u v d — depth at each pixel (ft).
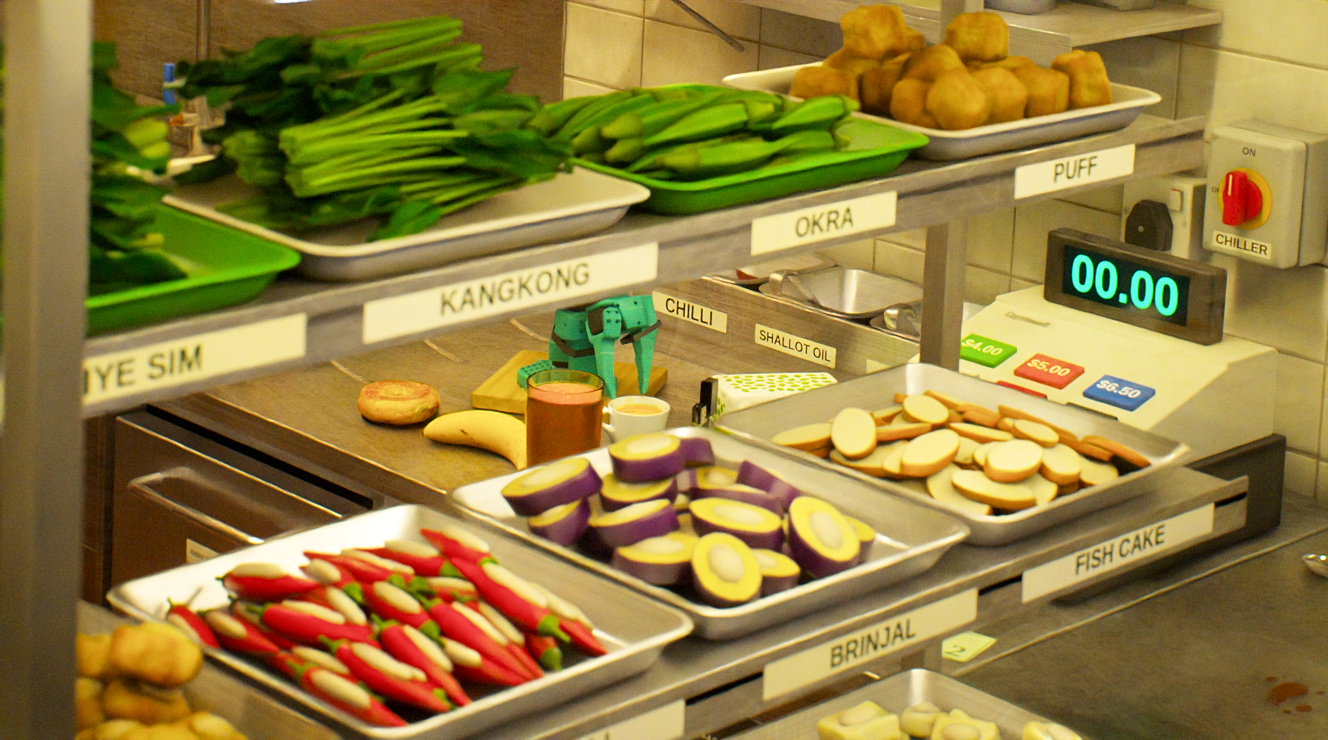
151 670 4.988
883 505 6.295
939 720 7.038
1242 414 8.897
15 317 3.746
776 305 10.222
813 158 5.965
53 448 3.766
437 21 5.671
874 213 5.931
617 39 11.652
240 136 5.254
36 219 3.693
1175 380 8.767
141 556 10.382
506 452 9.344
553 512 6.103
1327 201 9.275
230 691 5.147
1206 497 6.664
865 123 6.252
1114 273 9.167
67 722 3.854
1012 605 6.164
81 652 5.149
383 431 9.624
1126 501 6.643
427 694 5.204
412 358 10.467
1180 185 9.522
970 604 6.048
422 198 5.396
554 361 9.910
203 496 10.067
